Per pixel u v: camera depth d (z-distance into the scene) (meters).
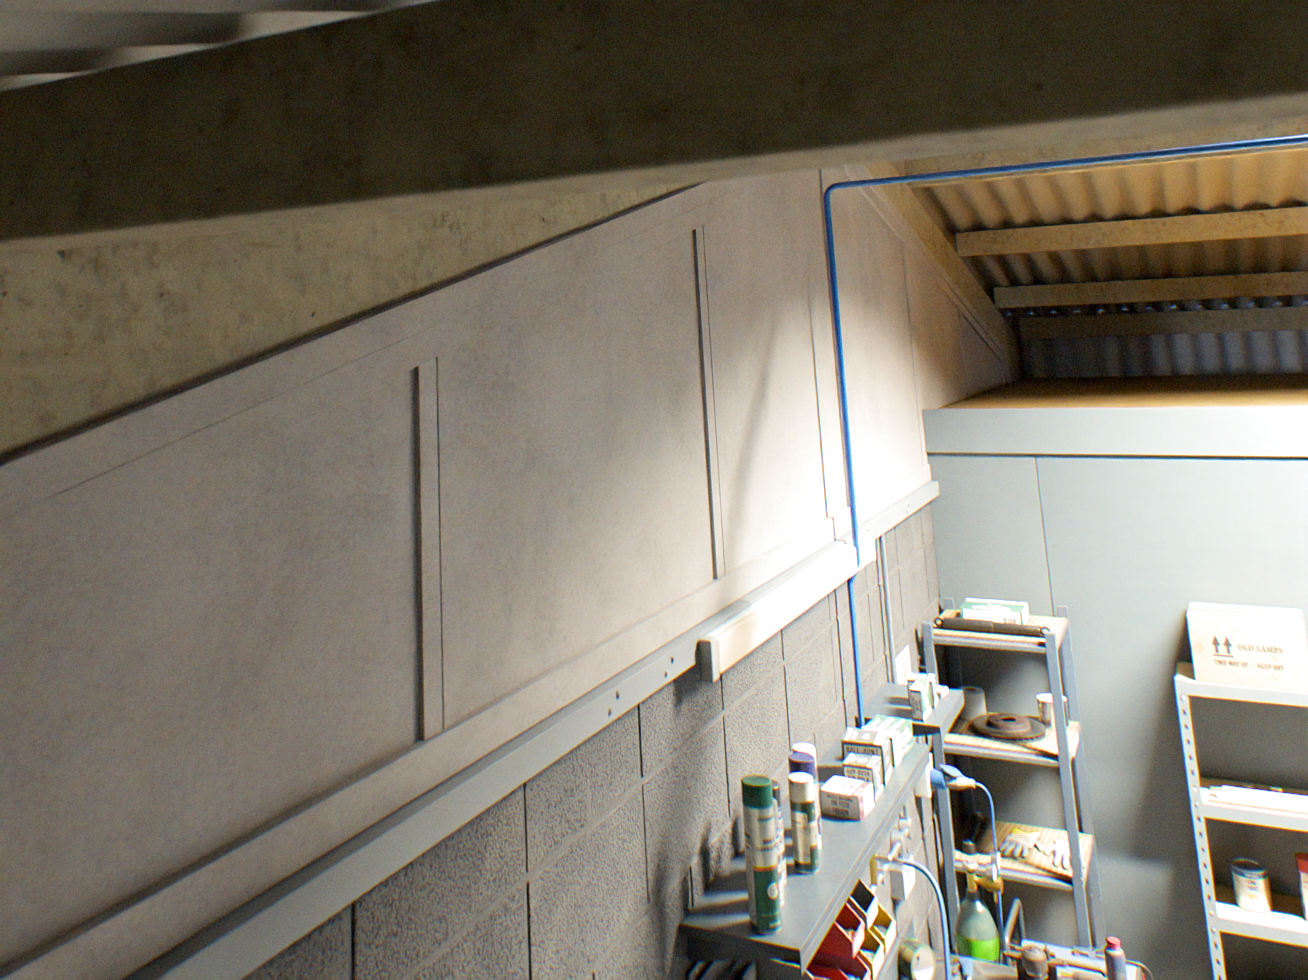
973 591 4.764
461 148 0.722
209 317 1.453
